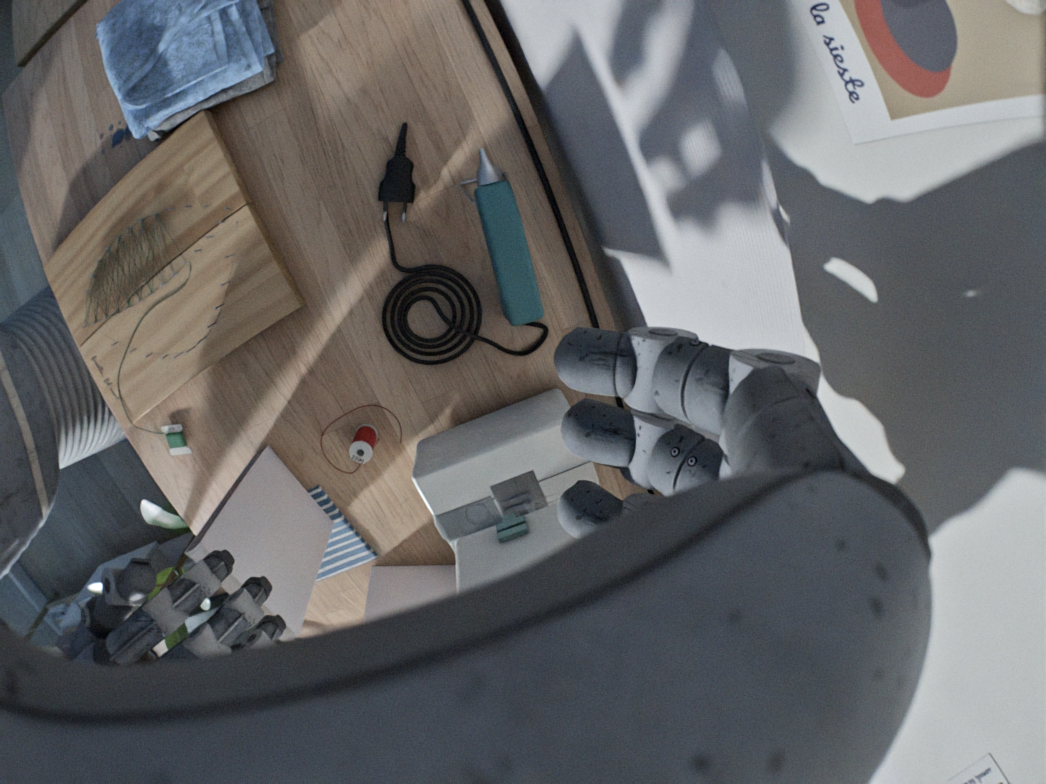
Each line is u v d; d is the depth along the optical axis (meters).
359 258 0.445
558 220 0.452
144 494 1.279
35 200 0.338
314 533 0.494
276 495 0.466
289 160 0.398
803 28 0.093
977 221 0.070
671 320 0.367
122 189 0.354
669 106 0.211
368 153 0.408
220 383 0.467
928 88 0.065
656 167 0.265
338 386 0.489
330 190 0.416
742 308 0.242
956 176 0.071
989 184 0.062
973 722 0.088
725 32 0.126
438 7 0.360
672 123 0.218
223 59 0.313
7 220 0.848
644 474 0.168
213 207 0.385
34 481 0.518
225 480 0.510
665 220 0.291
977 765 0.077
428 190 0.430
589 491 0.182
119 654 0.217
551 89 0.375
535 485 0.465
